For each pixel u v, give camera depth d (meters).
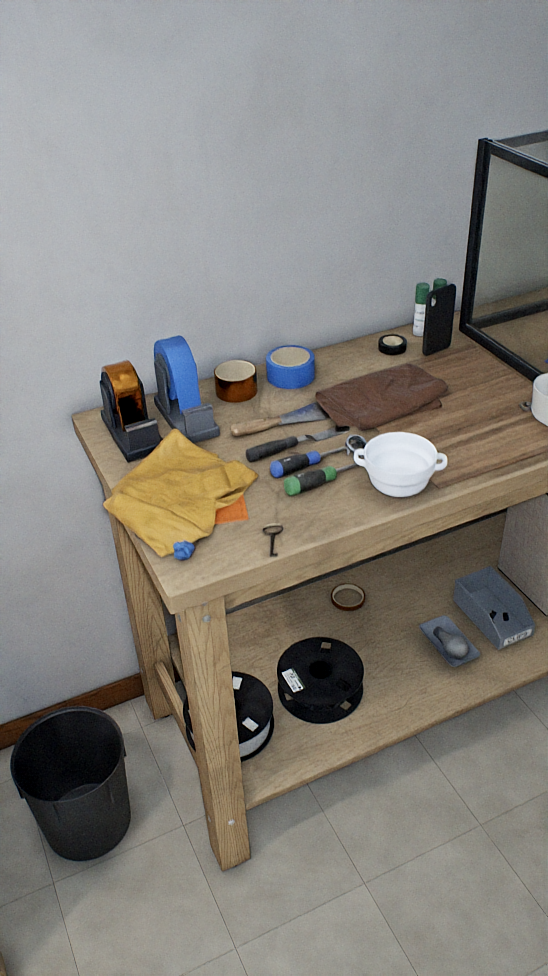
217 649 1.474
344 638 2.136
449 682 2.016
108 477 1.562
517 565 2.221
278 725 1.938
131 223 1.582
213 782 1.685
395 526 1.455
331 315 1.893
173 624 2.209
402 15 1.591
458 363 1.835
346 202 1.755
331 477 1.520
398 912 1.816
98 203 1.536
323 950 1.761
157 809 2.026
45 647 2.060
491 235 1.966
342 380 1.802
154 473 1.557
